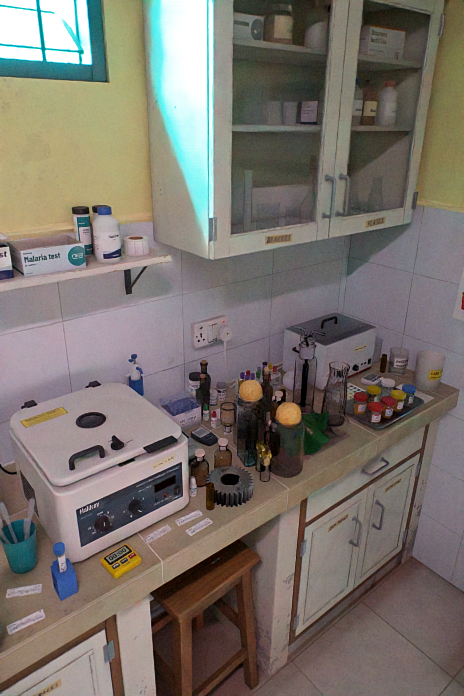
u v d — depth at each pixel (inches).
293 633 71.21
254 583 67.65
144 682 53.11
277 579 63.60
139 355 64.94
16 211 50.39
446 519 83.32
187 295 66.70
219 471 54.91
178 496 50.07
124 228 57.93
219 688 69.54
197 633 76.90
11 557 43.20
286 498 55.32
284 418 54.08
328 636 76.75
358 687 69.91
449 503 82.10
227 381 73.25
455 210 69.57
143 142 56.47
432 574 87.52
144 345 64.93
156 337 65.72
